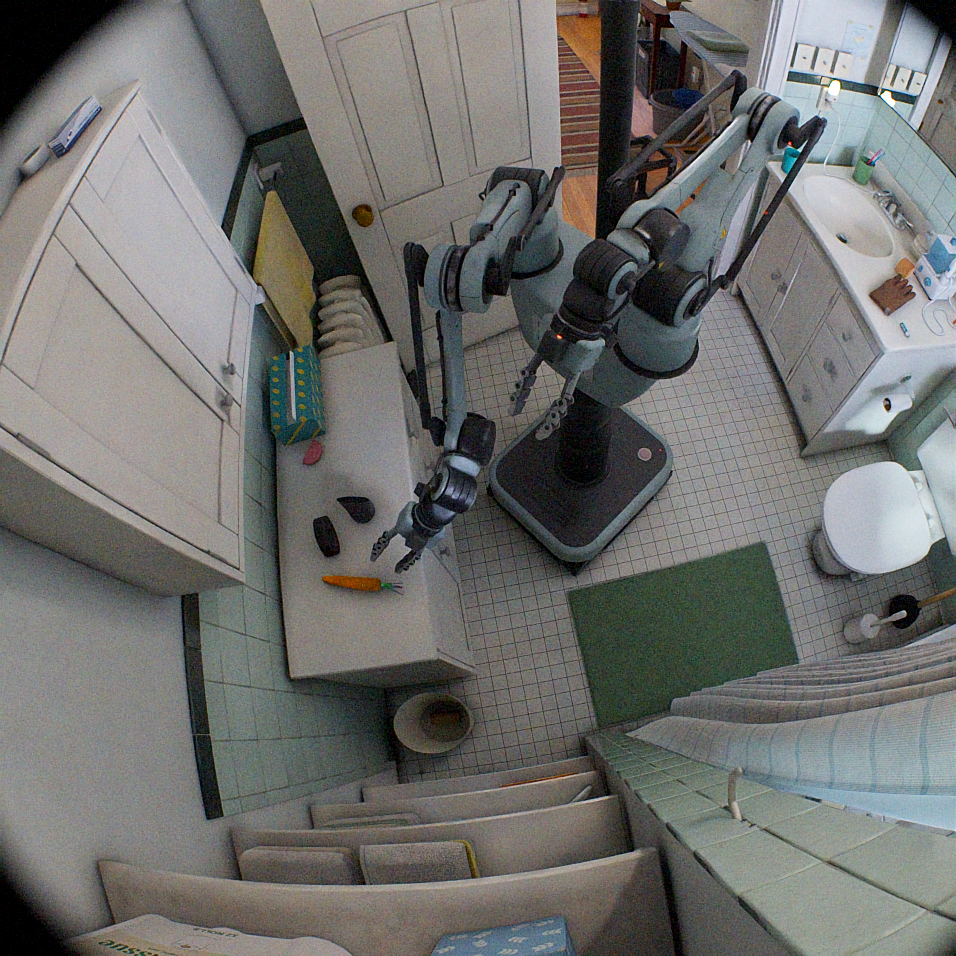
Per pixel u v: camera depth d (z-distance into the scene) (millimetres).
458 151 1506
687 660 1934
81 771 499
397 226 1680
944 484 1578
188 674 826
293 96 1293
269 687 1121
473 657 1915
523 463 1980
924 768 370
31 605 498
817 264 1675
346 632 1219
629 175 679
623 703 1901
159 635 780
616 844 752
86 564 623
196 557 687
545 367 2390
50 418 419
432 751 1654
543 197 891
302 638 1220
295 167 1551
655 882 431
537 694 1941
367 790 1472
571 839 761
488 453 1035
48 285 408
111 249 527
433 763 1877
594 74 3297
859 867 200
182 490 689
